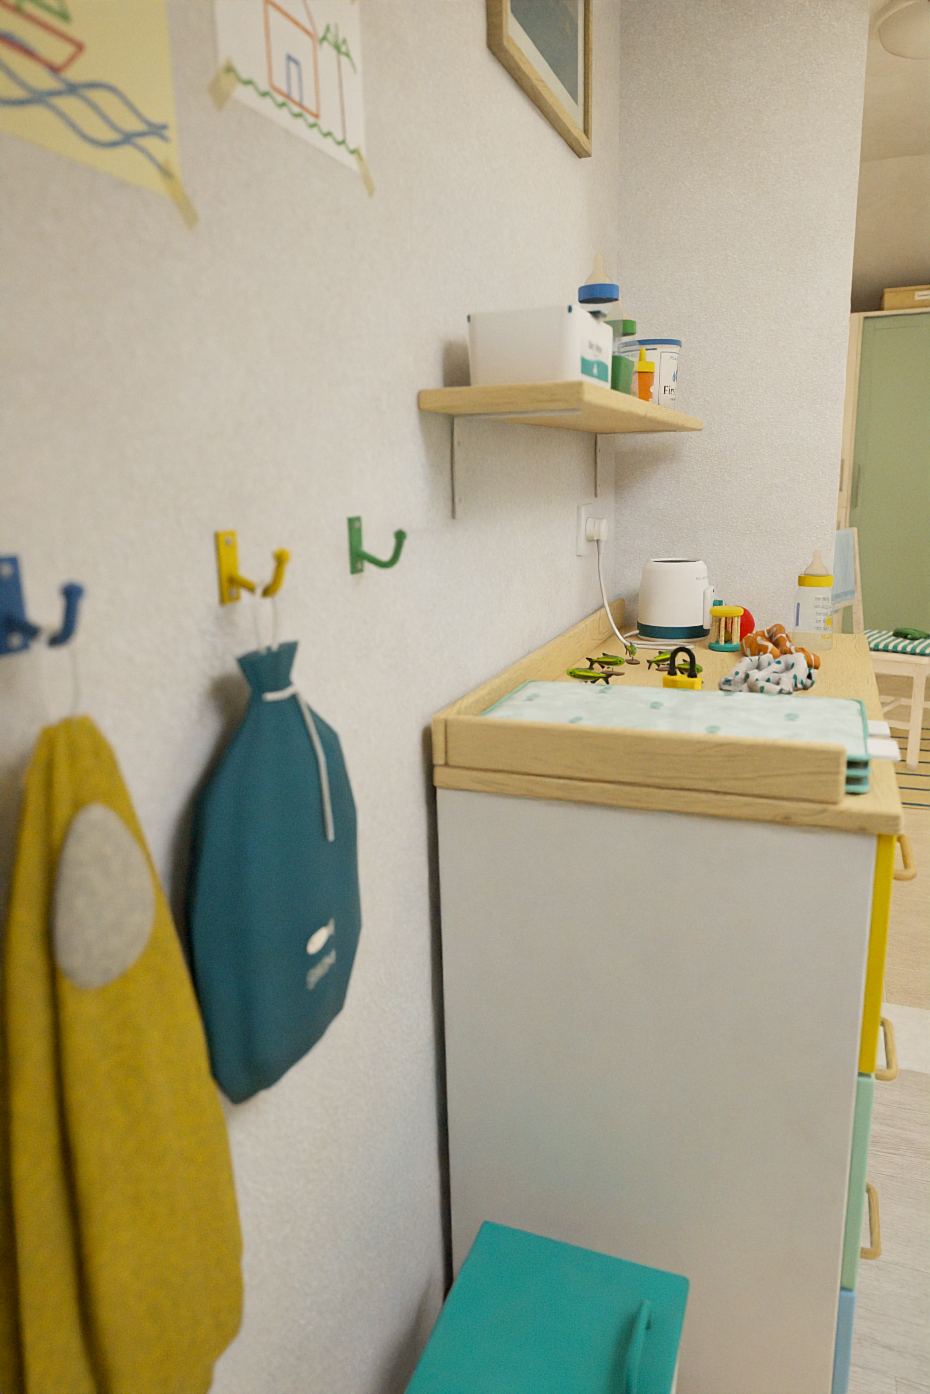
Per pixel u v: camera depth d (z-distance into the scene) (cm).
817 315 159.4
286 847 64.2
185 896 62.0
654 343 152.5
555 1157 103.1
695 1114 95.6
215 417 61.9
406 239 87.3
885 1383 121.6
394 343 86.2
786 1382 98.8
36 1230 46.5
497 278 110.9
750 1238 96.5
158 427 56.7
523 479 125.0
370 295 81.3
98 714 53.4
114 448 53.4
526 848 95.8
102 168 51.1
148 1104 52.3
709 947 90.9
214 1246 60.1
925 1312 131.6
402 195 85.9
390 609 88.8
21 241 46.5
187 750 61.3
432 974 104.8
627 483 177.4
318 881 67.9
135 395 54.7
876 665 362.1
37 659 45.2
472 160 101.4
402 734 93.2
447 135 94.7
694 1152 96.7
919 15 269.4
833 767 82.3
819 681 130.3
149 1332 53.6
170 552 58.5
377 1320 96.1
